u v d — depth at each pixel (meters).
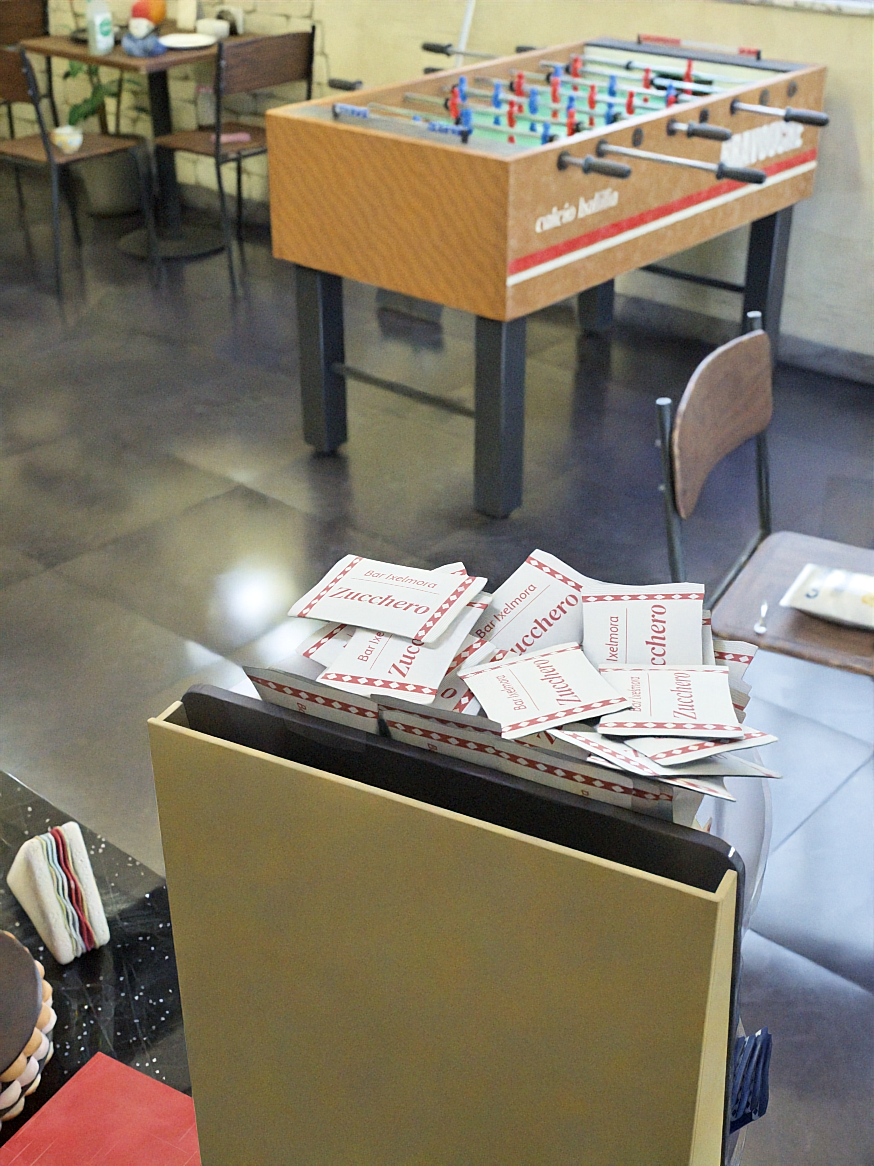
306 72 5.237
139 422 4.236
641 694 0.493
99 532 3.647
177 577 3.449
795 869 2.547
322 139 3.521
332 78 4.072
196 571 3.473
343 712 0.482
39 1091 0.951
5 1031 0.910
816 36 4.170
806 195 4.244
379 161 3.427
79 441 4.123
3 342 4.808
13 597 3.371
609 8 4.570
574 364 4.616
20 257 5.603
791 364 4.607
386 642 0.544
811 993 2.295
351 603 0.562
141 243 5.662
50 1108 0.748
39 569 3.484
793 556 2.565
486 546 3.574
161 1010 1.011
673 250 3.797
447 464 3.981
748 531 3.635
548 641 0.548
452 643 0.540
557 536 3.618
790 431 4.160
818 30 4.159
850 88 4.161
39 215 6.101
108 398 4.393
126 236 5.768
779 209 4.153
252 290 5.253
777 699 2.999
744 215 4.013
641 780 0.439
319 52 5.418
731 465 3.968
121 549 3.570
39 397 4.402
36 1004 0.929
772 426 4.191
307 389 3.952
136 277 5.387
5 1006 0.928
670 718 0.473
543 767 0.453
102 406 4.340
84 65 5.725
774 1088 2.134
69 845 1.016
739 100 3.797
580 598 0.561
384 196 3.458
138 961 1.052
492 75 4.163
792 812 2.682
